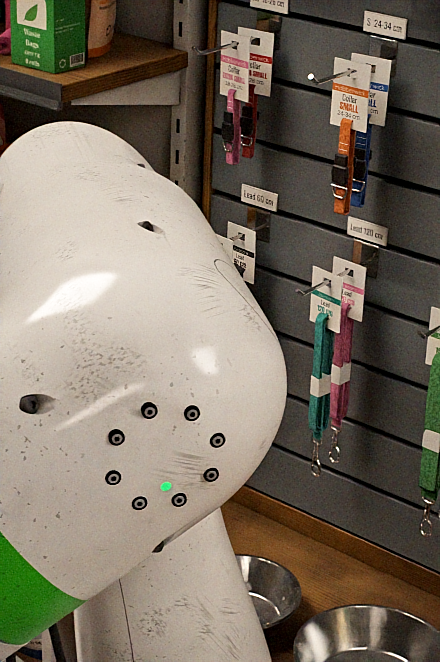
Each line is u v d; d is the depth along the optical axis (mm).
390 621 2083
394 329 2118
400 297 2093
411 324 2096
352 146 1979
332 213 2124
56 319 569
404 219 2045
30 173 722
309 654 2033
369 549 2288
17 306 588
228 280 594
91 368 556
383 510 2244
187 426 558
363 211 2087
